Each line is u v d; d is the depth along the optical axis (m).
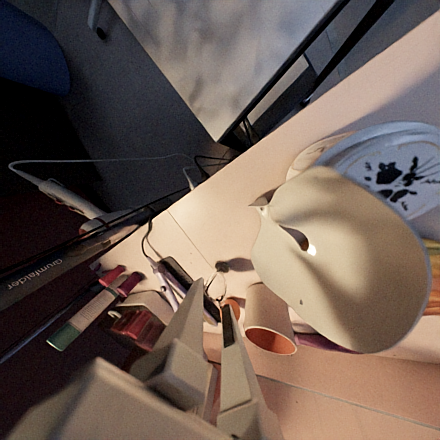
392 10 0.490
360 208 0.059
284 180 0.153
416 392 0.192
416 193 0.069
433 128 0.067
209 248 0.252
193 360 0.052
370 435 0.191
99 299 0.385
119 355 1.288
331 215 0.084
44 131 1.113
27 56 0.854
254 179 0.163
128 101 0.988
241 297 0.293
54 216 1.320
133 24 0.153
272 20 0.118
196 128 0.916
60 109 1.215
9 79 0.911
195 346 0.060
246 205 0.184
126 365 0.557
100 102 1.070
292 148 0.136
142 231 0.302
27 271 0.156
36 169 1.060
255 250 0.207
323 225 0.097
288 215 0.114
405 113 0.102
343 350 0.225
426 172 0.065
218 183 0.182
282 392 0.267
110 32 0.821
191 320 0.069
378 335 0.070
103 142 1.256
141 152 1.164
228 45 0.135
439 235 0.129
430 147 0.061
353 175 0.075
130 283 0.393
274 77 0.141
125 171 1.337
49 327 1.042
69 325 0.325
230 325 0.105
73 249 0.172
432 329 0.177
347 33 0.544
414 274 0.056
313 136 0.126
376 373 0.221
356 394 0.216
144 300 0.410
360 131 0.076
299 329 0.276
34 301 1.036
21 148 0.998
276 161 0.146
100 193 1.663
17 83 1.031
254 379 0.079
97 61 0.928
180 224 0.248
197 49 0.144
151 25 0.148
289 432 0.227
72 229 1.389
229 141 0.234
